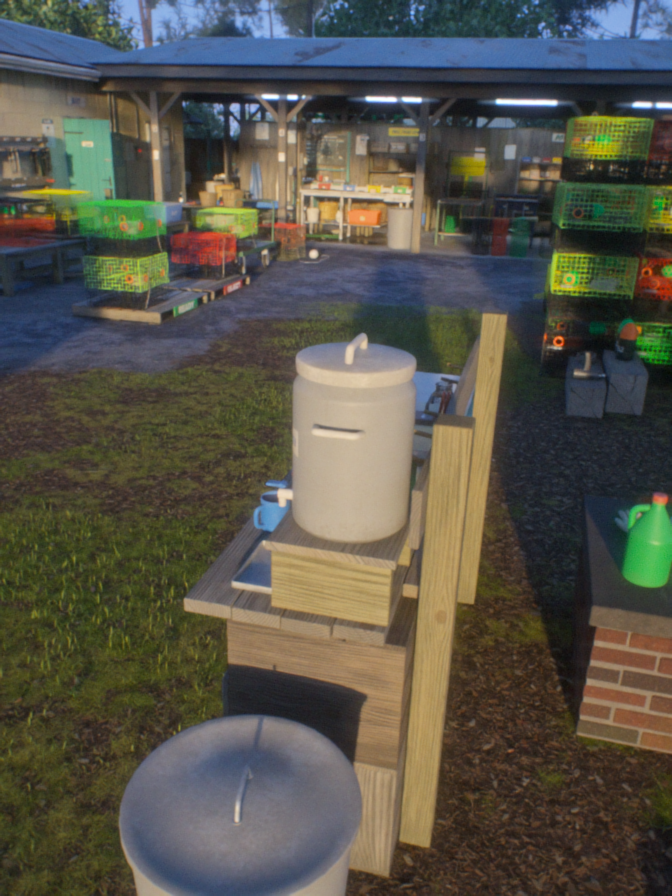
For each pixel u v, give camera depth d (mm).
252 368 6376
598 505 2956
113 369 6217
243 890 1277
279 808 1433
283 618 1751
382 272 11356
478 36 21784
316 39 16629
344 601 1736
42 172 12798
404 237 13887
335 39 16478
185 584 3266
